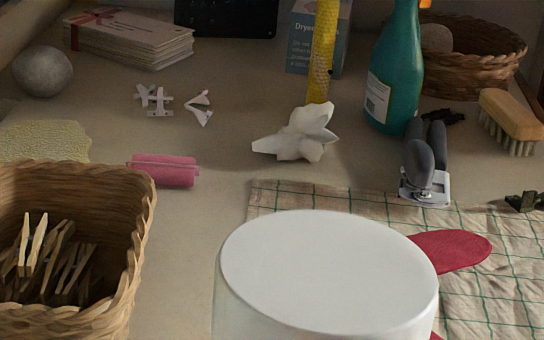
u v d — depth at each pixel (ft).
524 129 2.952
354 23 4.238
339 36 3.472
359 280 0.661
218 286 0.655
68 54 3.552
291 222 0.734
